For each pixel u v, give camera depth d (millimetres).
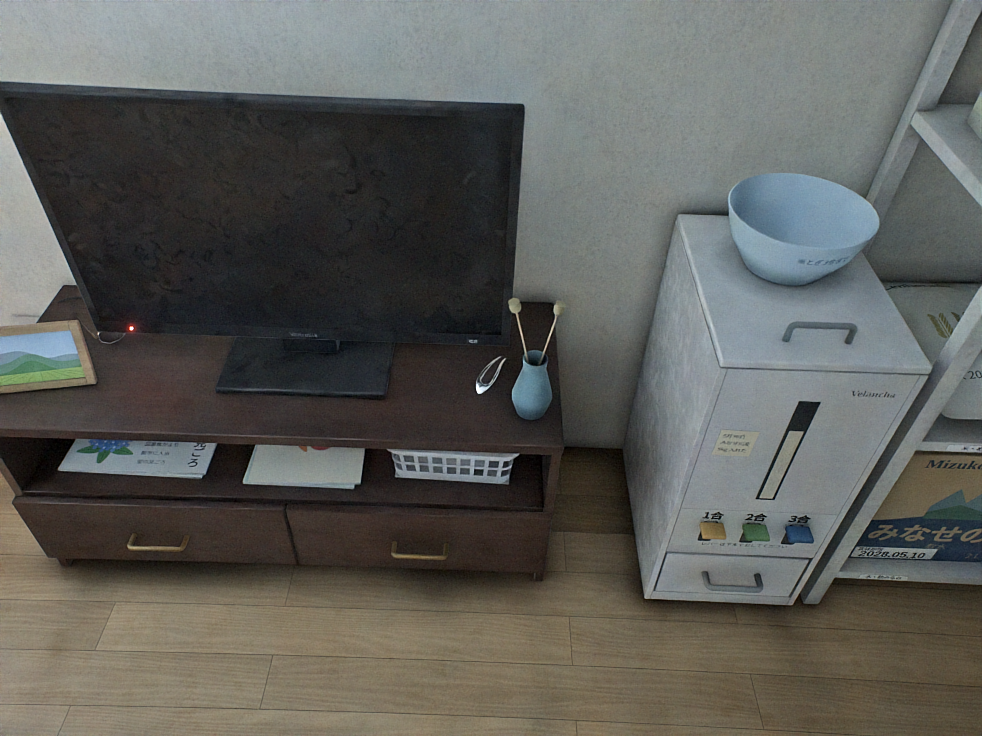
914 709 1515
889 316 1252
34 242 1594
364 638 1590
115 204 1248
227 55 1315
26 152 1191
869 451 1298
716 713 1496
